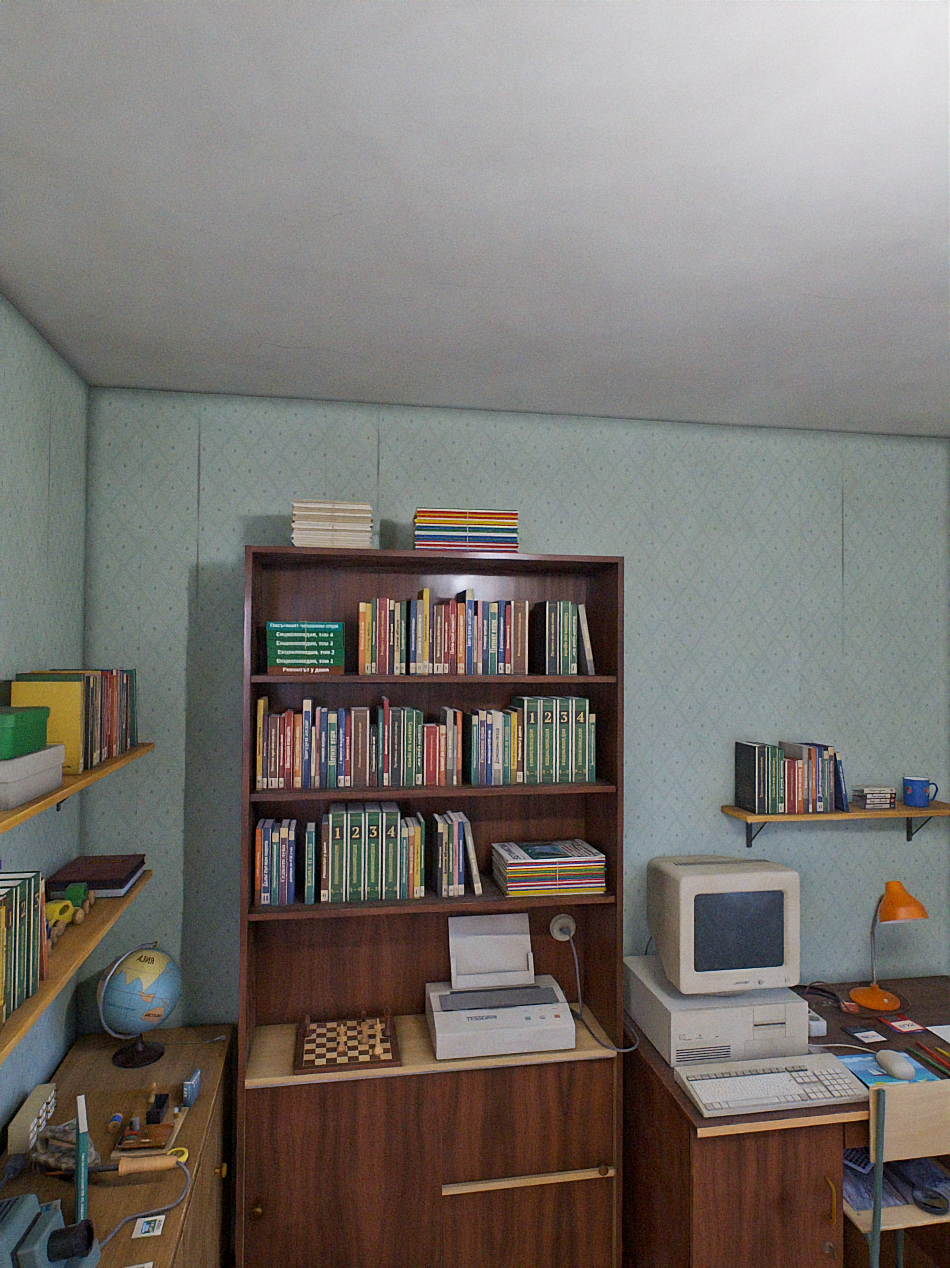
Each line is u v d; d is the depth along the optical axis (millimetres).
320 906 2122
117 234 1453
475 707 2458
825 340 1923
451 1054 2140
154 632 2322
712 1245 1879
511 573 2487
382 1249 2098
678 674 2605
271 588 2358
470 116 1124
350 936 2378
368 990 2384
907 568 2761
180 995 2315
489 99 1089
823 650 2699
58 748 1510
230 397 2374
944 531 2790
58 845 2091
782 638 2673
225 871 2344
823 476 2712
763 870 2174
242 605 2368
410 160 1226
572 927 2476
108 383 2277
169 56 1014
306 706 2155
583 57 1011
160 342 1967
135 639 2313
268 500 2387
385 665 2193
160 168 1252
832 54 1002
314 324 1851
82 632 2270
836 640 2708
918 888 2744
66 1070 2038
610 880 2274
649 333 1889
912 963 2734
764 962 2160
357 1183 2090
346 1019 2342
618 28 963
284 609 2363
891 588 2749
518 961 2401
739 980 2135
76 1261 1298
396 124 1142
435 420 2481
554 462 2546
